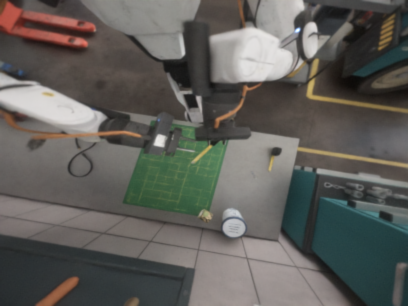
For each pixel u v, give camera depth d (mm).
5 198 499
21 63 1531
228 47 128
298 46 230
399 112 1451
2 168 519
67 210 485
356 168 1381
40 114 152
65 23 1495
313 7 748
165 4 216
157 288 261
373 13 1085
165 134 213
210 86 185
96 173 515
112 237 388
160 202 500
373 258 274
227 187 508
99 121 204
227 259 374
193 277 288
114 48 1551
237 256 391
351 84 1491
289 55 228
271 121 1443
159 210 499
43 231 370
